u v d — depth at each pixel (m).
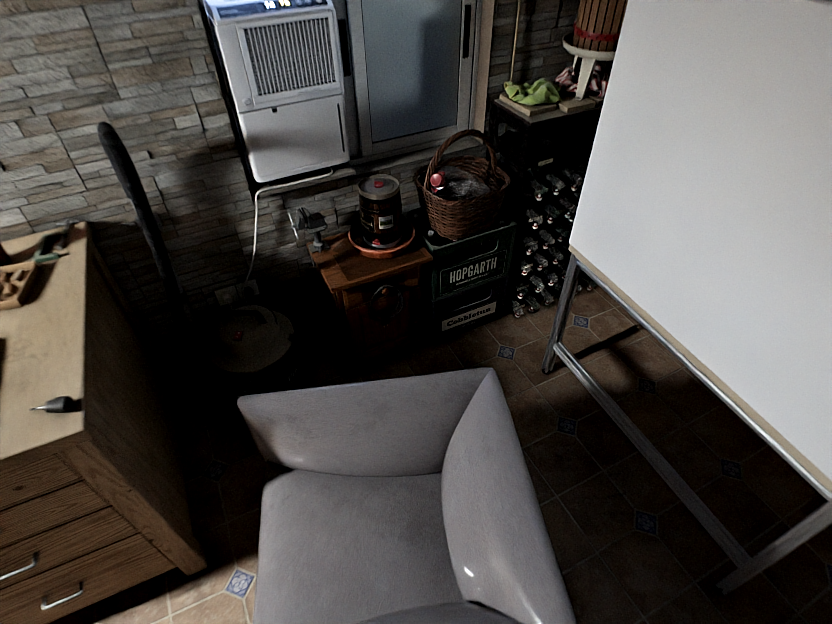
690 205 1.194
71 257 1.410
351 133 1.918
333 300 1.967
